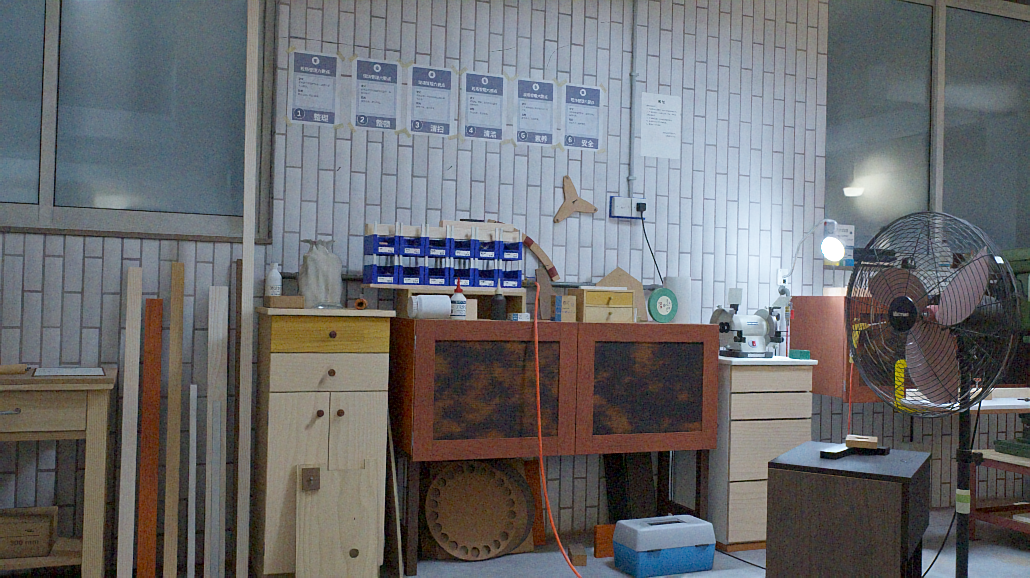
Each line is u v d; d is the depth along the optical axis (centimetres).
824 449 230.6
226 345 351.3
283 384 326.4
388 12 382.9
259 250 362.9
